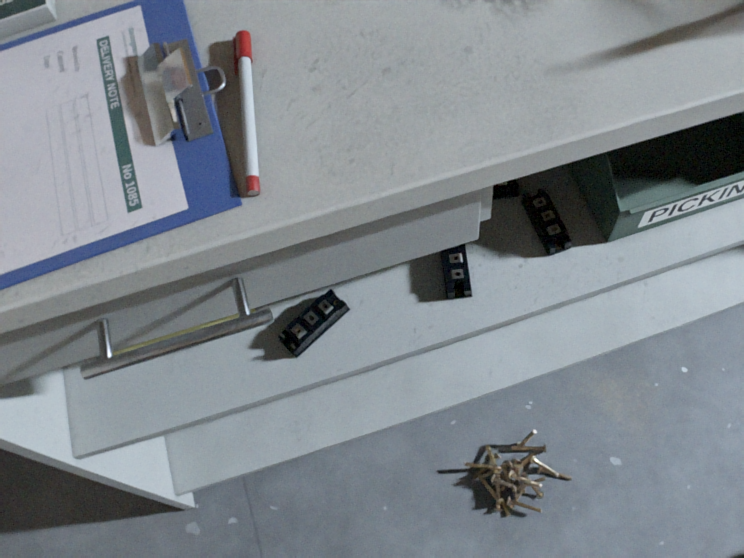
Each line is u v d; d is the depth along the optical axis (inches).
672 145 40.86
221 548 47.15
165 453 46.15
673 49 20.87
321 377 34.61
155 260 17.66
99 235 17.85
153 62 20.15
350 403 48.14
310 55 20.85
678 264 37.75
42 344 20.91
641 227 37.73
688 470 49.41
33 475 49.37
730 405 51.62
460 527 47.82
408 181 18.70
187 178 18.68
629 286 52.12
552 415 51.51
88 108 19.86
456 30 21.27
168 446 46.72
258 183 18.42
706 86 20.18
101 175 18.74
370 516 48.22
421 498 48.78
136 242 17.90
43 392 31.88
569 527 47.72
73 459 32.67
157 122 19.37
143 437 33.35
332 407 48.02
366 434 47.25
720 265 52.85
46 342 20.89
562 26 21.32
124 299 20.28
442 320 36.00
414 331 35.73
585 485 49.07
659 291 51.90
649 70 20.47
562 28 21.28
